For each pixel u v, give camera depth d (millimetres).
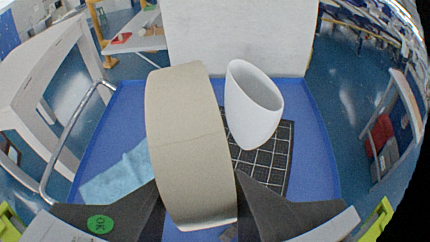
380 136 593
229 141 498
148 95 80
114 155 506
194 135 66
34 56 666
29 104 503
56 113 1844
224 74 725
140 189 68
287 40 577
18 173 815
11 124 458
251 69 441
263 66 671
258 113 332
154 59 2448
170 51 689
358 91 1381
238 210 65
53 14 4162
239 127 410
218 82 696
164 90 80
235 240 273
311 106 533
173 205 61
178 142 65
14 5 2762
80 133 1573
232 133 487
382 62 1651
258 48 624
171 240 295
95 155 508
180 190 61
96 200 379
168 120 70
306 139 442
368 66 1676
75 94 2091
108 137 563
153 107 75
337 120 1215
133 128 585
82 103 587
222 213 63
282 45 595
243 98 362
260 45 615
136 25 898
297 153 417
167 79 87
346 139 1023
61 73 2627
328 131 1168
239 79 493
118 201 55
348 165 826
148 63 2390
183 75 86
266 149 452
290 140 454
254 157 442
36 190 962
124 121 613
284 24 540
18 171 827
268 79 384
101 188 407
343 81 1581
